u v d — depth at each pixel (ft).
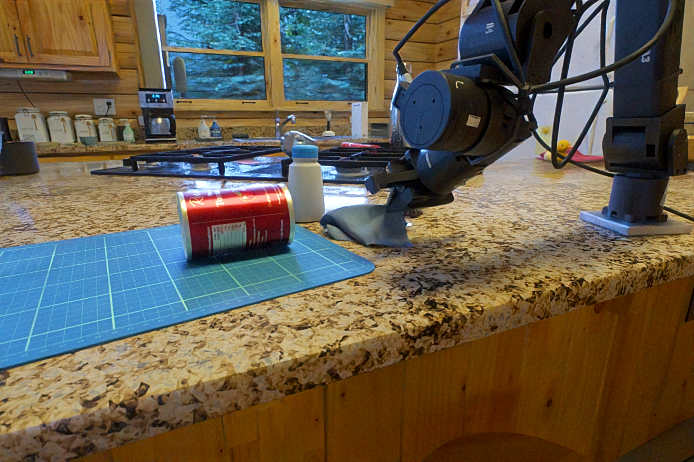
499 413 2.427
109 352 0.825
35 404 0.674
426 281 1.175
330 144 10.019
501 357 2.293
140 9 8.890
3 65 7.710
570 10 1.065
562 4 1.043
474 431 2.366
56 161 7.657
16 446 0.625
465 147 1.051
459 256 1.387
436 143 0.993
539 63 1.021
